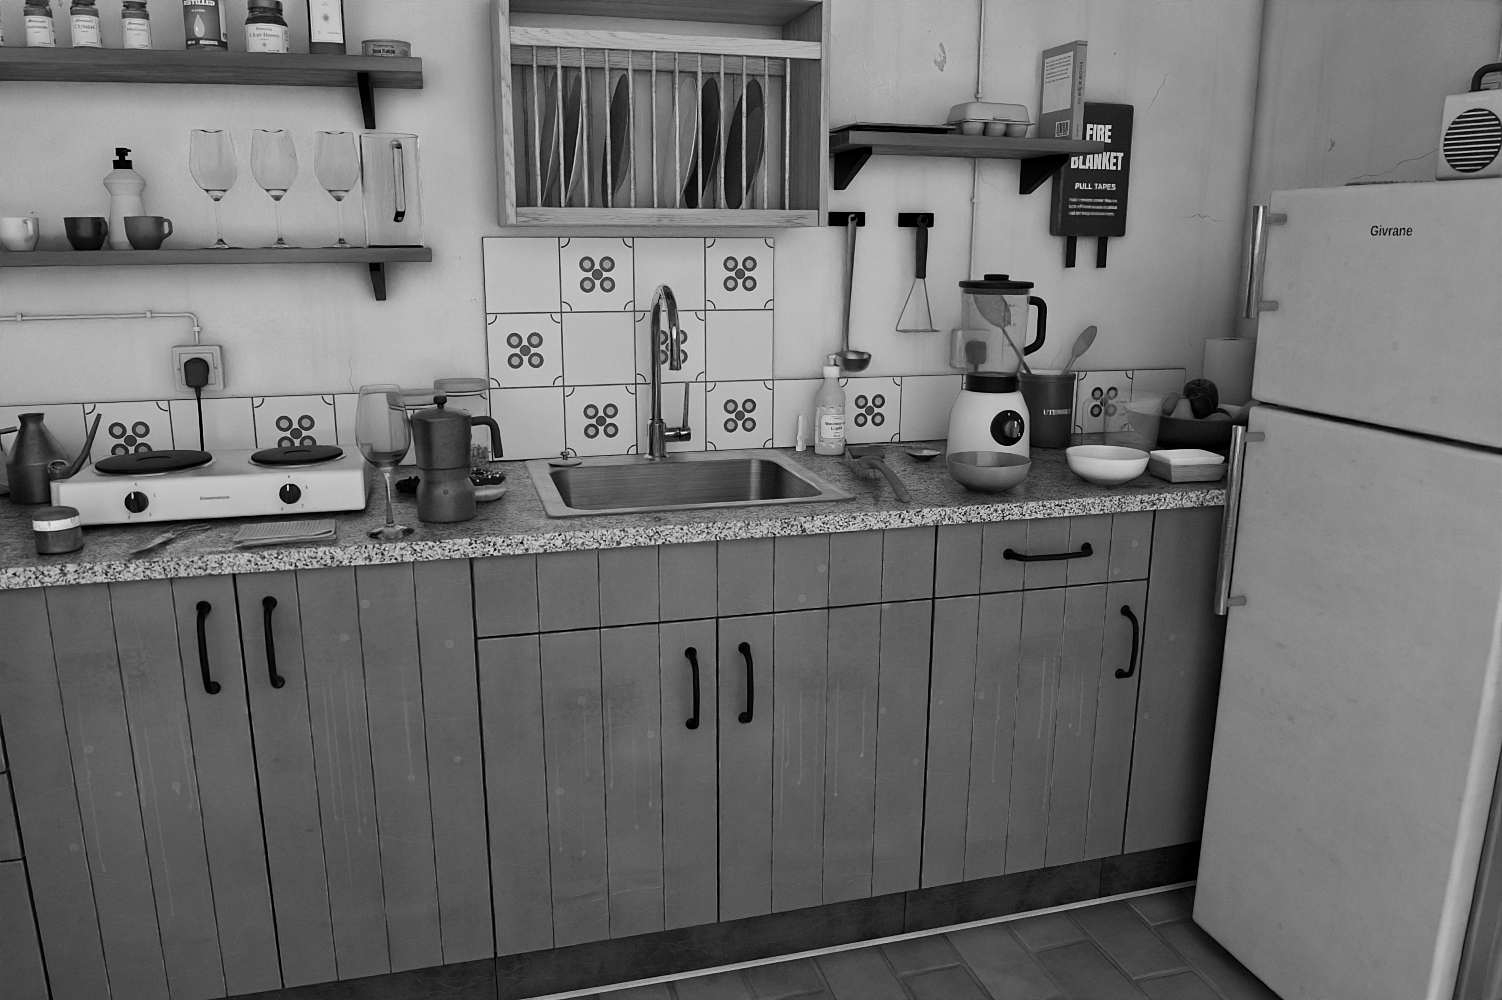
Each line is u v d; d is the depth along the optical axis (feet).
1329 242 5.713
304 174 6.769
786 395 7.915
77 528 5.242
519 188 7.136
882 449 7.955
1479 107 5.296
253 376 6.946
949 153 7.571
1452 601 5.119
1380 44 7.281
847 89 7.575
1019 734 6.839
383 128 6.834
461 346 7.256
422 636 5.685
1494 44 6.472
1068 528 6.605
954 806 6.826
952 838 6.876
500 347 7.298
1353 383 5.622
